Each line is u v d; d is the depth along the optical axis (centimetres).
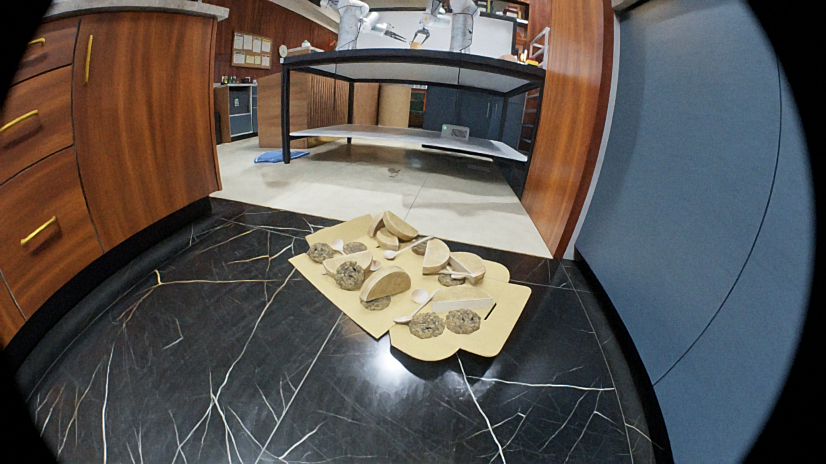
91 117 24.5
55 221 18.3
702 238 21.2
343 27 120.2
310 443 26.0
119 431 11.7
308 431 27.8
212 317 43.8
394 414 32.6
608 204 57.1
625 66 41.9
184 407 23.9
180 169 65.2
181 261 58.4
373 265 68.5
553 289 63.9
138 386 22.1
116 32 19.3
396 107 380.9
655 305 31.7
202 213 86.7
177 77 50.8
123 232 44.8
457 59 114.7
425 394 36.3
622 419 24.9
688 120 22.9
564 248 78.0
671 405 16.7
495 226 100.4
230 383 31.7
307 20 401.4
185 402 24.8
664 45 23.0
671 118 28.3
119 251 47.1
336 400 33.8
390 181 145.0
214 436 21.9
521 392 35.8
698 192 22.6
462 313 49.3
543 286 65.1
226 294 51.1
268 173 147.8
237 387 31.4
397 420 31.6
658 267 33.3
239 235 76.5
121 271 46.2
